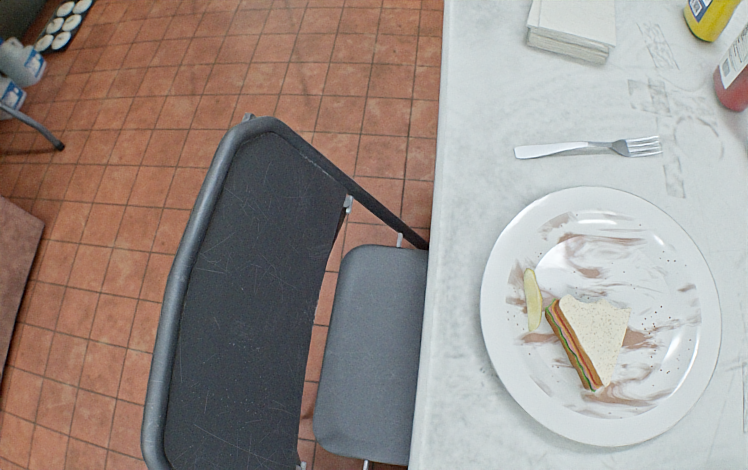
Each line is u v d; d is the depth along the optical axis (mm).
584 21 506
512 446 370
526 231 423
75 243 1312
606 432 348
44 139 1498
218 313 455
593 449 362
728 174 453
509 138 487
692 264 397
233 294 475
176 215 1320
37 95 1601
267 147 522
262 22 1612
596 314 361
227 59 1550
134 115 1490
